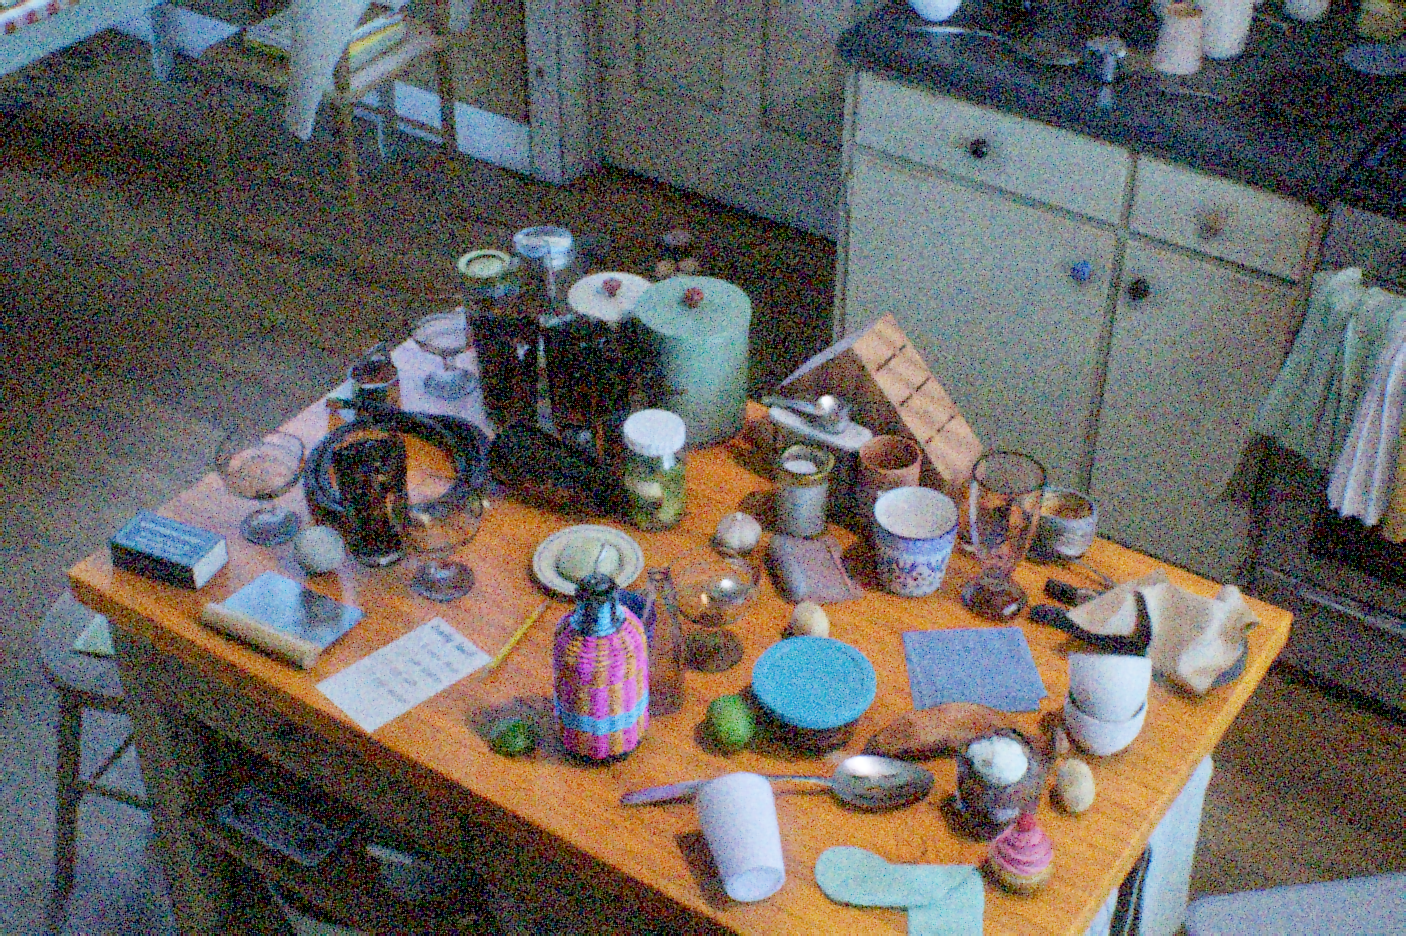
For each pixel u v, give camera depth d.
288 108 4.005
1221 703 2.227
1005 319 3.424
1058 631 2.321
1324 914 2.971
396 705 2.213
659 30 4.529
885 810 2.095
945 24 3.338
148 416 3.984
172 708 2.551
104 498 3.772
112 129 4.949
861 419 2.457
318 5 3.850
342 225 4.586
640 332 2.543
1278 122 3.067
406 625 2.319
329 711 2.206
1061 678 2.257
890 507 2.375
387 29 4.291
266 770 2.677
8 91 5.108
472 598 2.358
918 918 1.976
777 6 4.309
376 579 2.384
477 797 2.115
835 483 2.473
